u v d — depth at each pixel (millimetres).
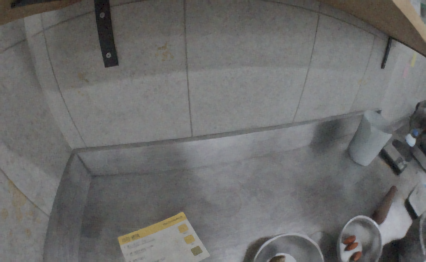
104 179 353
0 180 85
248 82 314
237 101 335
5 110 116
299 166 401
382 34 292
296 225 276
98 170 345
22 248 73
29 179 152
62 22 169
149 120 318
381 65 361
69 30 182
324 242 234
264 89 331
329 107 410
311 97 372
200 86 299
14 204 99
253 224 288
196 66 275
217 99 322
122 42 223
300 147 453
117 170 357
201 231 277
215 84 303
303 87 349
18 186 121
